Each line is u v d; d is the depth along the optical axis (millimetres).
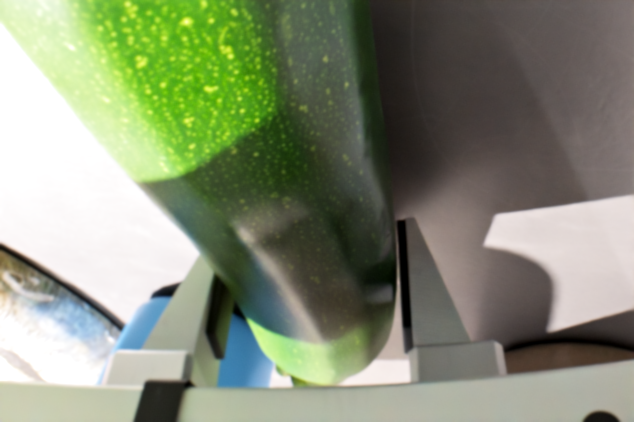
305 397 99
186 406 96
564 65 132
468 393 101
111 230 195
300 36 82
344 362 151
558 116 141
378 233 126
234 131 86
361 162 109
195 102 79
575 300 189
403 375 236
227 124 84
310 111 92
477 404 99
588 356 196
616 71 132
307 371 153
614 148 146
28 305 217
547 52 130
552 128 144
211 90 78
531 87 137
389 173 131
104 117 81
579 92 136
